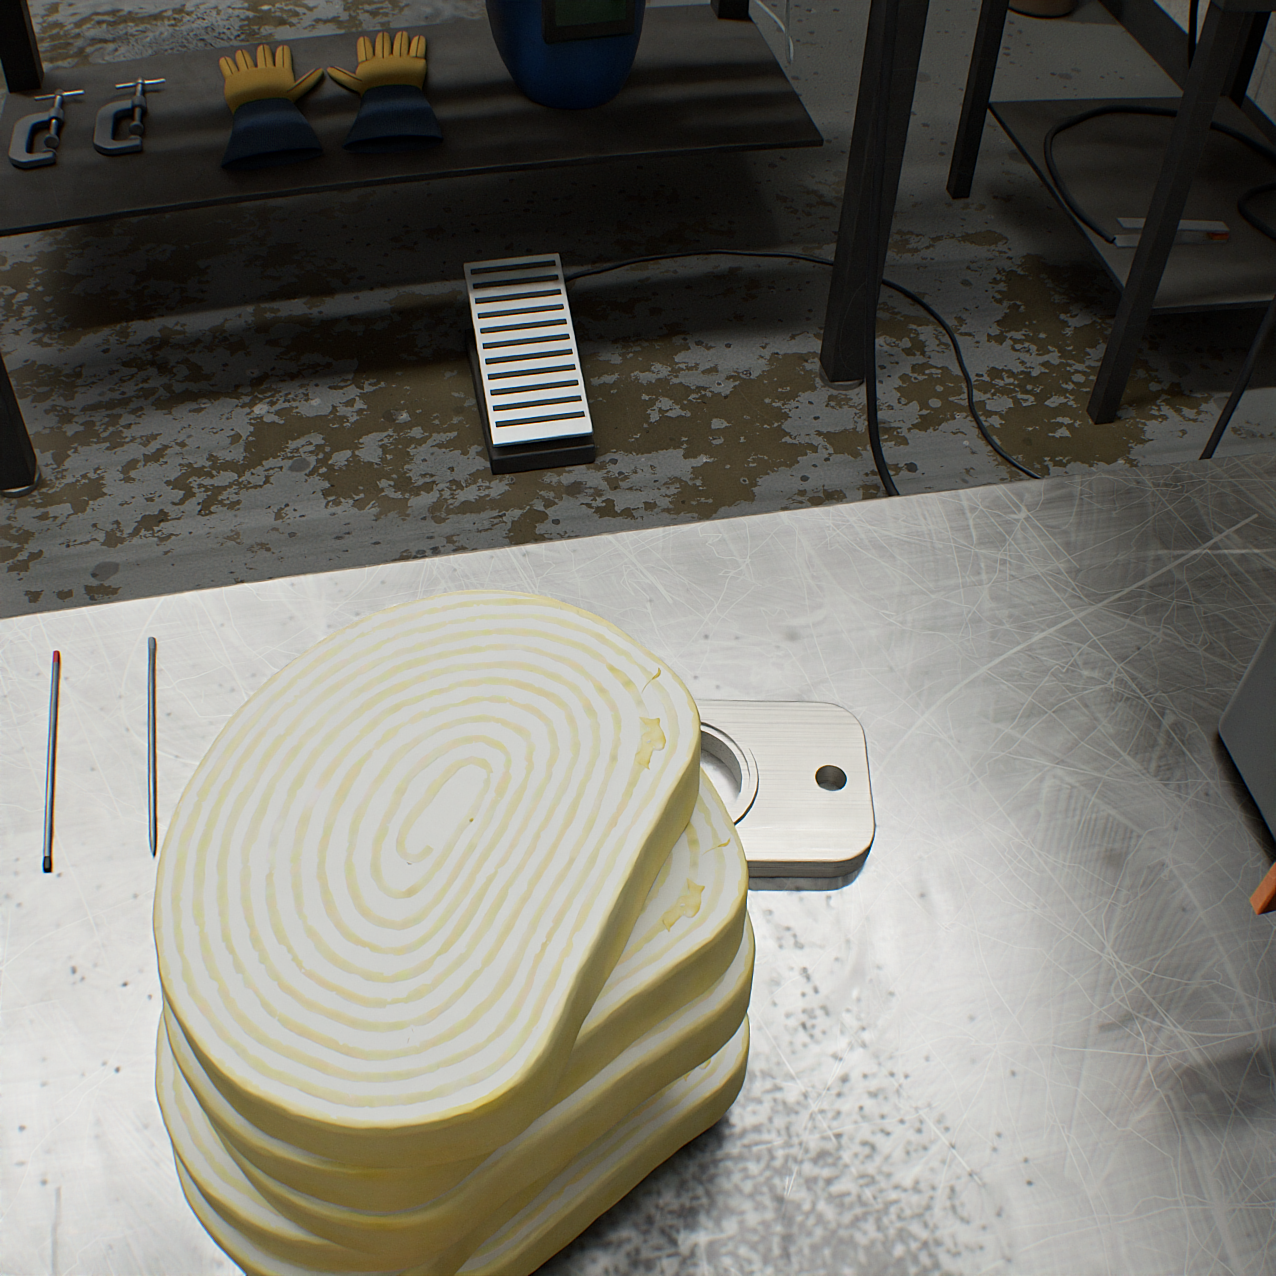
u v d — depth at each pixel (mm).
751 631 516
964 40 2584
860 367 1888
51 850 448
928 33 2594
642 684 311
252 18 2563
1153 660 513
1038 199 2237
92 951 426
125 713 484
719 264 2082
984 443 1855
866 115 1608
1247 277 1837
